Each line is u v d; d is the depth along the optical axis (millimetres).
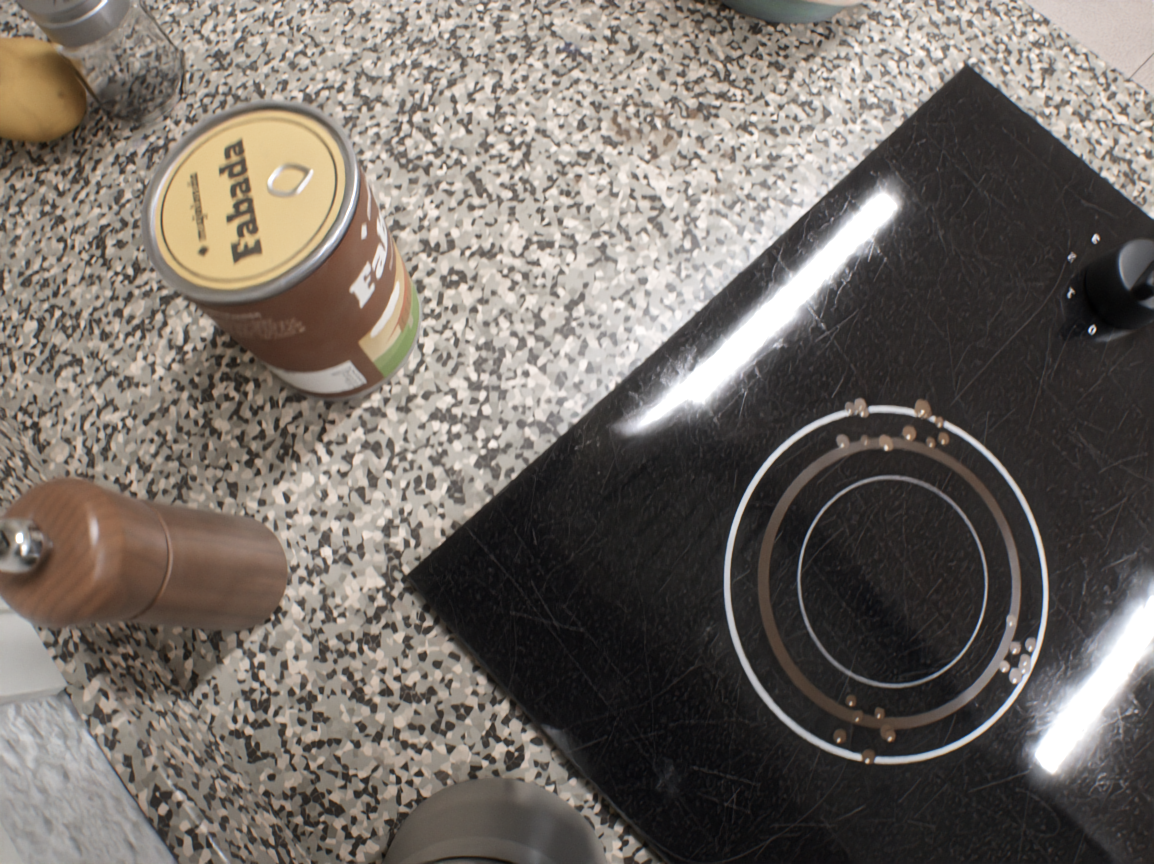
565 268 321
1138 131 344
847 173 330
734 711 262
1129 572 272
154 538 190
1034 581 272
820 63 355
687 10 366
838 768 254
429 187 335
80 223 335
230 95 355
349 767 263
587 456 291
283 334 230
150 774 216
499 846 196
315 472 297
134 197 338
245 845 223
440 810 231
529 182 334
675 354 303
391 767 263
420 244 326
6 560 149
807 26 363
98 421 304
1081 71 355
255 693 271
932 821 247
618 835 255
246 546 250
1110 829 244
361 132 345
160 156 345
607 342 311
